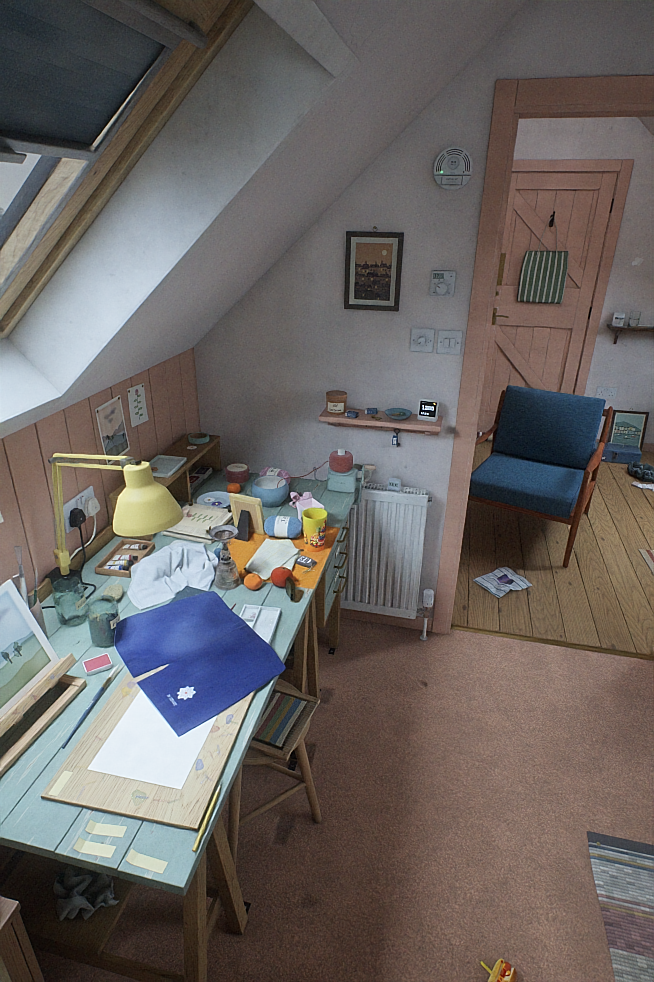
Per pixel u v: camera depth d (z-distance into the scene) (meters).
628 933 1.606
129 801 1.080
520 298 4.598
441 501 2.470
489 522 3.731
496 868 1.764
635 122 3.999
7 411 1.337
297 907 1.658
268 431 2.520
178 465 2.090
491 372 4.943
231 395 2.488
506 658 2.595
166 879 0.964
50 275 1.358
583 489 3.090
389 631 2.751
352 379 2.336
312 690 2.294
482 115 1.869
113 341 1.432
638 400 4.745
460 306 2.126
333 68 1.022
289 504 2.151
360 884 1.717
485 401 5.036
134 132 1.154
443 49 1.476
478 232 2.000
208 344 2.415
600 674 2.513
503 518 3.782
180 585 1.700
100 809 1.068
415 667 2.536
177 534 1.951
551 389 4.888
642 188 4.146
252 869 1.752
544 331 4.711
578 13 1.712
